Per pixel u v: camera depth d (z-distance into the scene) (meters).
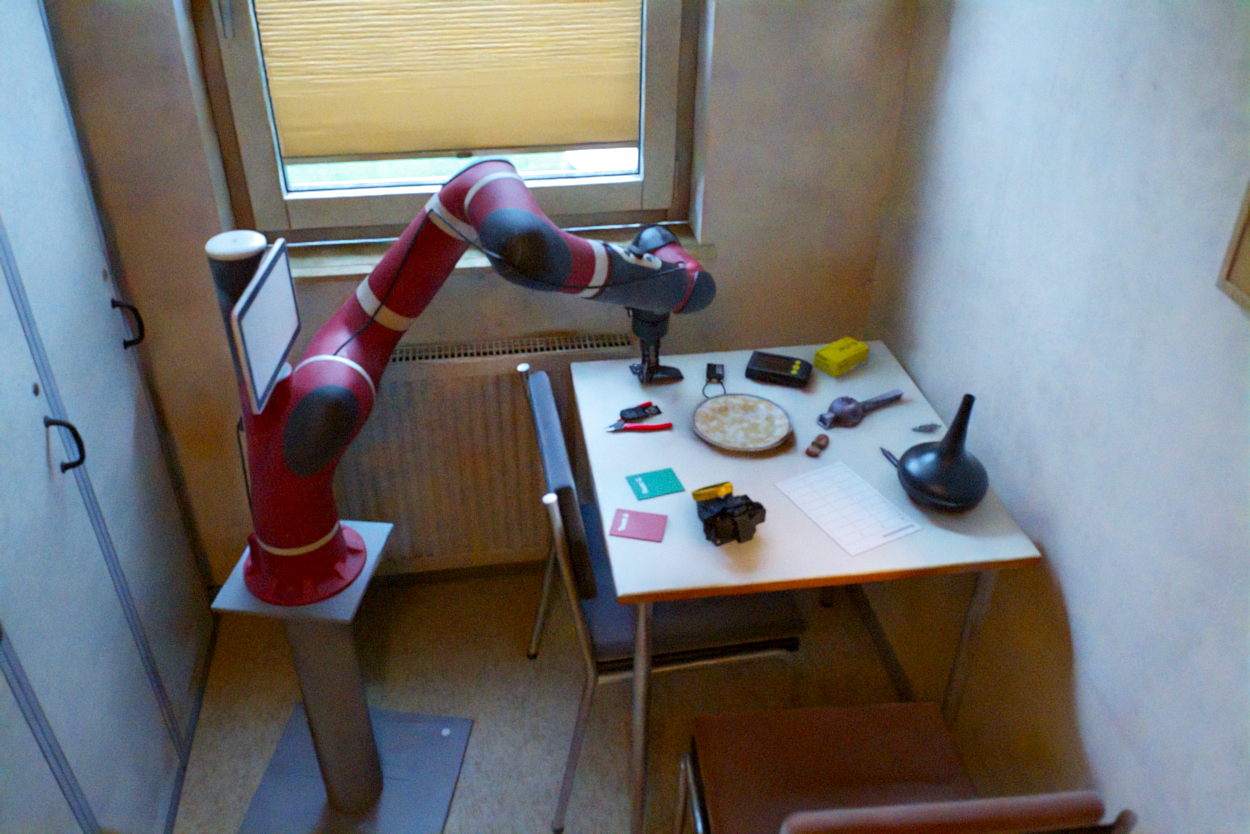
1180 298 1.282
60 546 1.596
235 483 2.380
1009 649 1.800
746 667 2.380
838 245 2.235
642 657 1.679
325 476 1.581
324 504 1.632
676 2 2.002
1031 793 1.749
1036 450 1.662
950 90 1.863
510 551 2.473
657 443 1.875
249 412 1.532
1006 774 1.838
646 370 1.974
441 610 2.543
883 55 2.014
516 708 2.285
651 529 1.666
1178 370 1.297
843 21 1.967
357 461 2.275
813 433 1.899
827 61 2.006
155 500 2.070
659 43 2.042
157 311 2.117
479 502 2.385
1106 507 1.479
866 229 2.222
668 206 2.237
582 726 1.866
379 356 1.674
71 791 1.544
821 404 1.981
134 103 1.882
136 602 1.915
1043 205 1.586
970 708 1.970
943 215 1.930
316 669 1.817
